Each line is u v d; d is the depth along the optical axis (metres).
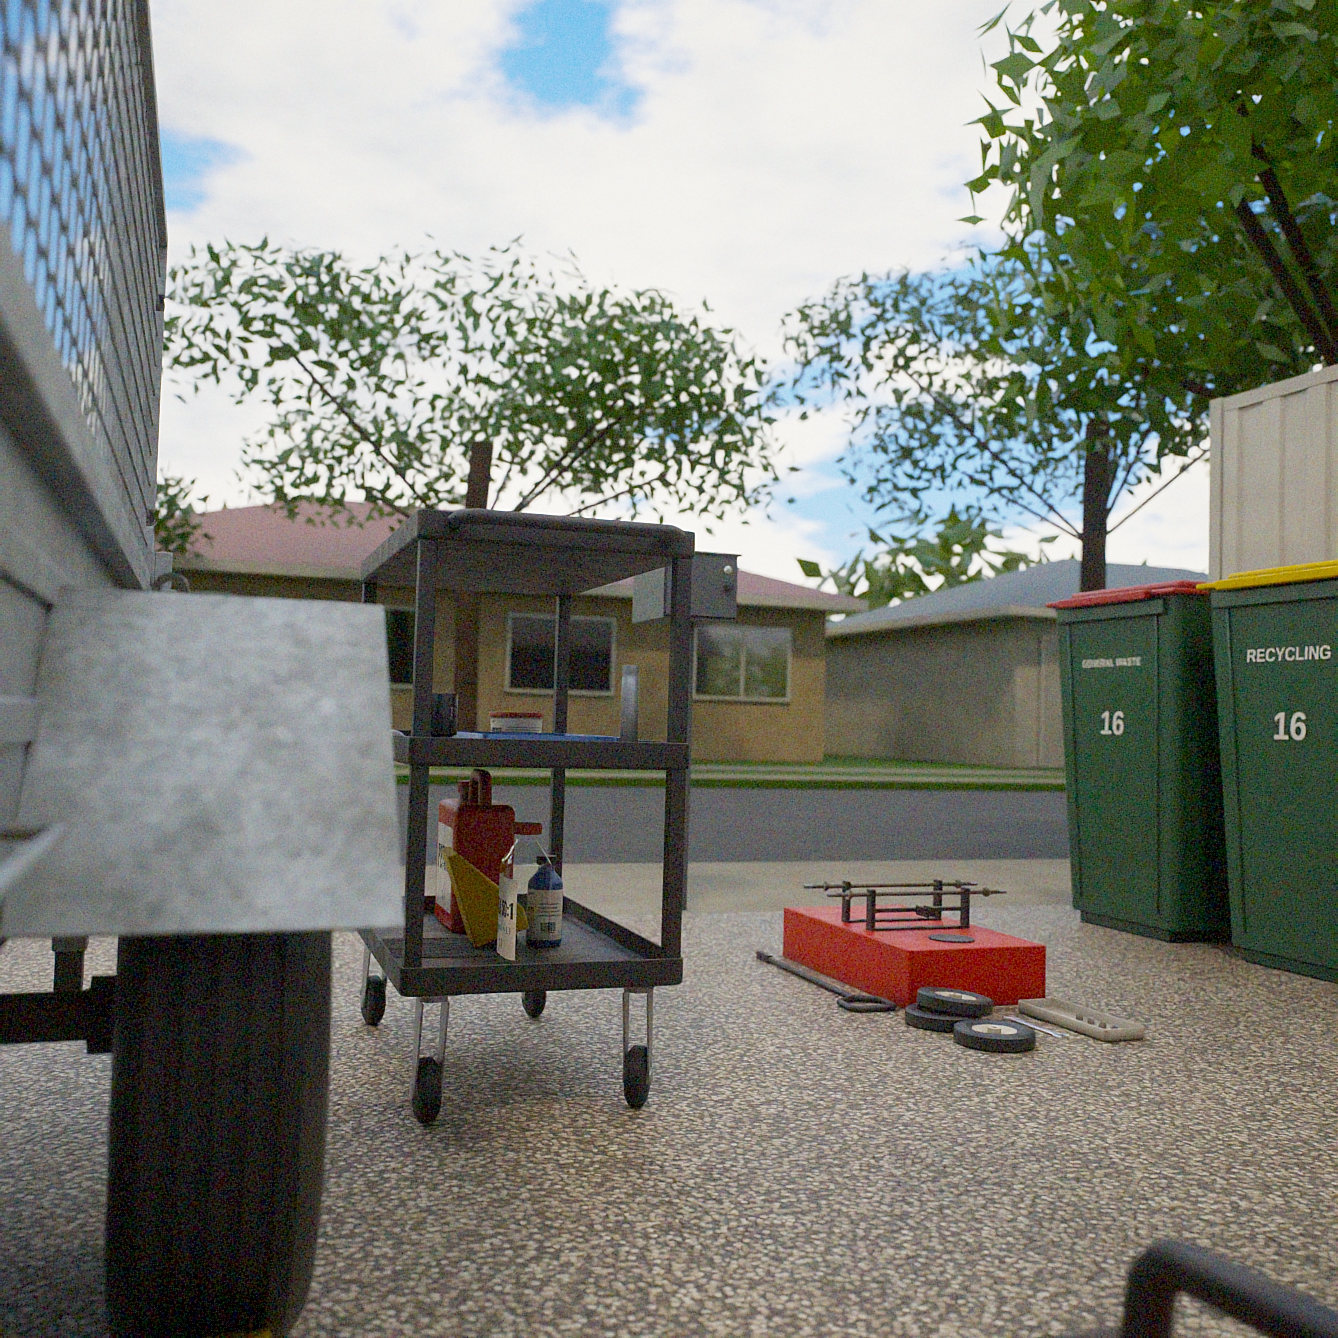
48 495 0.954
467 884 2.122
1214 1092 2.133
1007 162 5.221
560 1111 1.926
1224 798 3.438
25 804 0.865
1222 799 3.668
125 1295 0.985
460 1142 1.773
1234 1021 2.671
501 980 1.829
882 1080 2.147
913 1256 1.435
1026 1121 1.944
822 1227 1.510
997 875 5.235
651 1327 1.249
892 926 2.963
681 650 1.942
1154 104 4.370
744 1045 2.353
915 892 2.972
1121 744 3.821
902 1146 1.811
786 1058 2.270
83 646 0.958
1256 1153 1.826
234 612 1.019
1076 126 4.687
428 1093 1.822
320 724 0.975
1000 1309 1.310
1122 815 3.819
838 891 4.581
